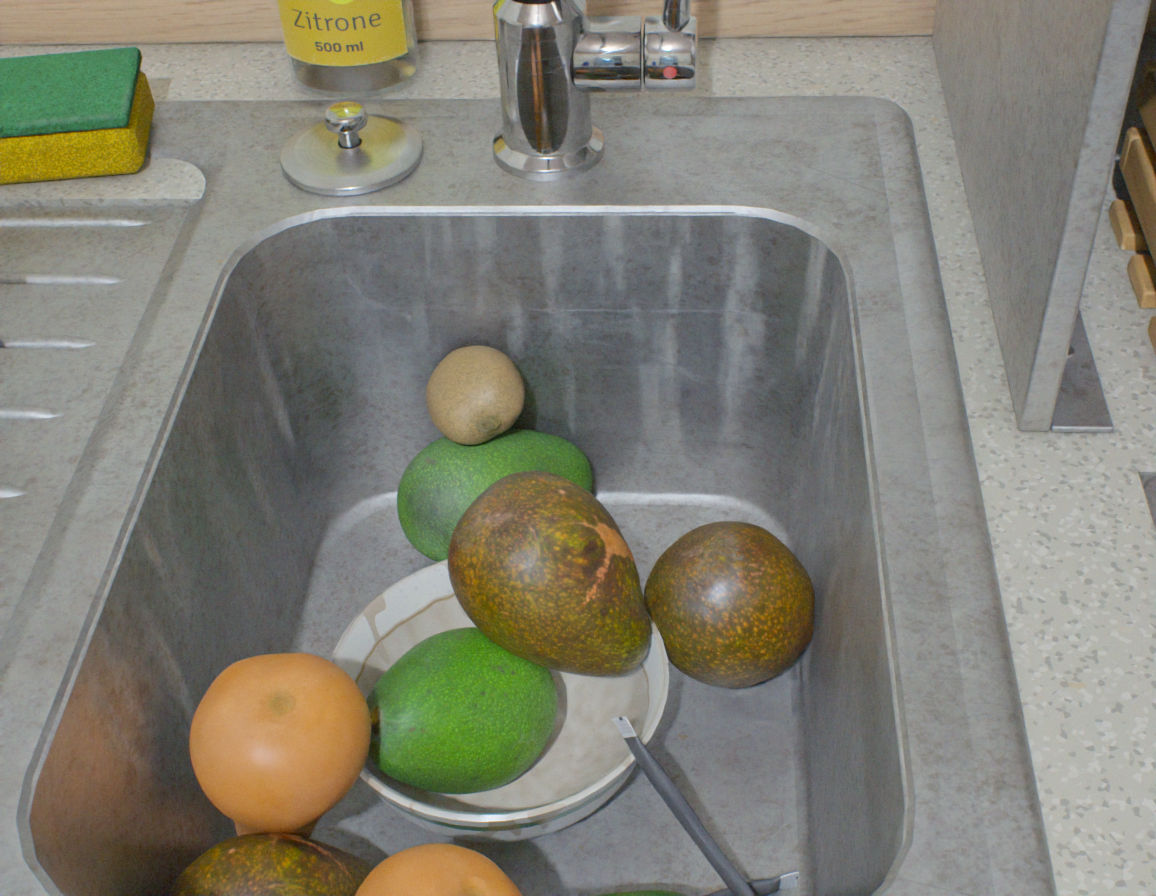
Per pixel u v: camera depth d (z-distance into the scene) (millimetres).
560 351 735
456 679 606
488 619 606
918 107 738
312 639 730
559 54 664
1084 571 515
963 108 688
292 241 693
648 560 758
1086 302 622
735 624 631
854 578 571
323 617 740
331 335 730
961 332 611
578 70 671
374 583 755
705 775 664
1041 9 536
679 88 677
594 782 589
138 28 811
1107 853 436
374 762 603
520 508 601
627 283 707
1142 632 495
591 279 707
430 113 748
